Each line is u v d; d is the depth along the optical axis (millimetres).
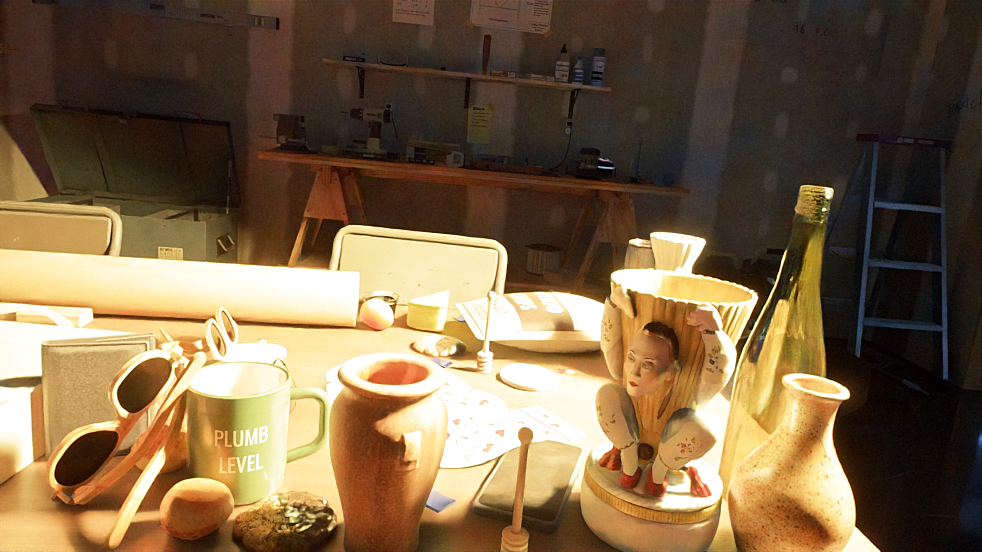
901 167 3903
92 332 712
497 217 3837
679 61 3708
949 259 3537
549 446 680
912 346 3760
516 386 850
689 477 538
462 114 3705
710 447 508
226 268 985
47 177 3658
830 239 3758
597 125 3757
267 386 597
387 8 3567
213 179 3578
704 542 532
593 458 578
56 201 3515
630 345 516
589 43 3661
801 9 3684
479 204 3816
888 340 3963
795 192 3901
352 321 1006
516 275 3436
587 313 989
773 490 505
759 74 3746
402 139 3716
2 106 3569
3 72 3534
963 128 3515
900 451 2569
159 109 3614
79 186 3599
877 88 3799
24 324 718
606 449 600
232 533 512
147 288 951
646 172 3829
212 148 3465
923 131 3811
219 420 523
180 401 543
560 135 3758
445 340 972
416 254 1688
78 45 3525
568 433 728
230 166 3501
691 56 3705
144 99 3599
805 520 492
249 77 3604
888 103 3820
